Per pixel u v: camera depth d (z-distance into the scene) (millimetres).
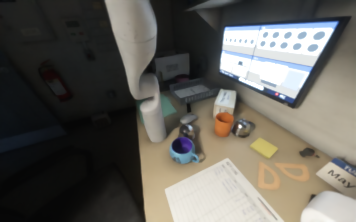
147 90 424
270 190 383
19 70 1406
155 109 478
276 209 344
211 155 503
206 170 452
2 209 531
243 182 407
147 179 444
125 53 266
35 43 1333
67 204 649
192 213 352
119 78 1806
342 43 369
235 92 728
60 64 1497
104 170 798
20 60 1365
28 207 1049
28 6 1127
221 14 793
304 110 501
